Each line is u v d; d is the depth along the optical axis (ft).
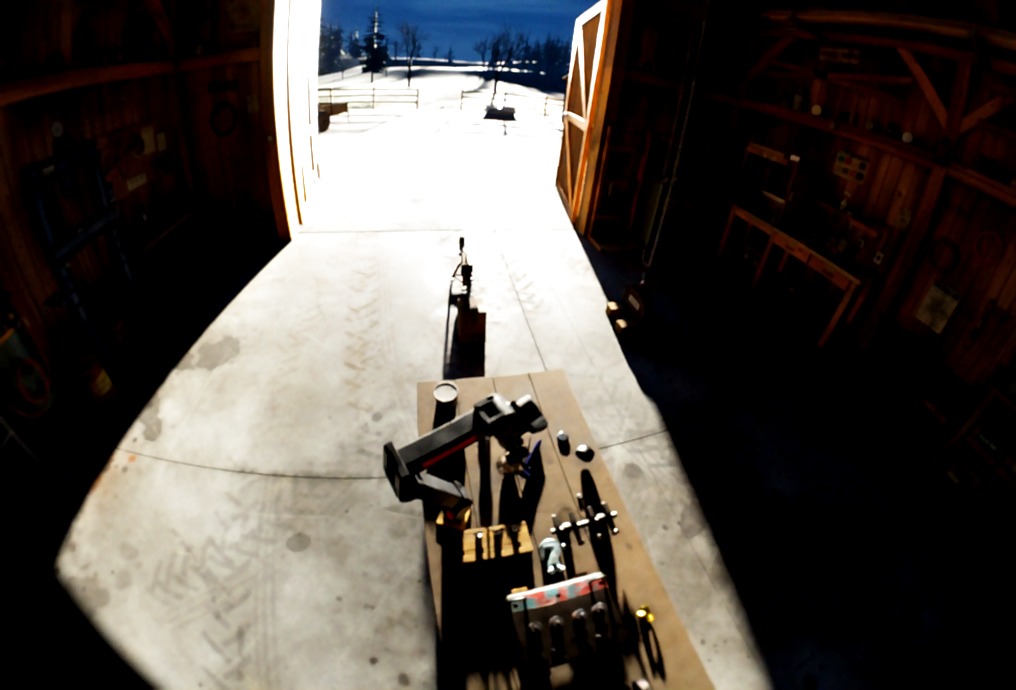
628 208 16.014
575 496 3.001
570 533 2.632
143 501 2.661
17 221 2.164
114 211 4.896
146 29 5.476
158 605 1.425
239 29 8.050
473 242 13.561
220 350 6.369
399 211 15.412
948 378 5.731
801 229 11.914
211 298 7.855
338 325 8.231
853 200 9.790
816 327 10.696
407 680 2.135
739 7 12.590
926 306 7.040
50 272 3.230
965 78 4.875
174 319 6.652
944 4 4.713
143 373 4.837
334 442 5.337
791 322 10.888
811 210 11.631
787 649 2.352
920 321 7.218
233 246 10.588
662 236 14.710
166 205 8.016
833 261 9.286
